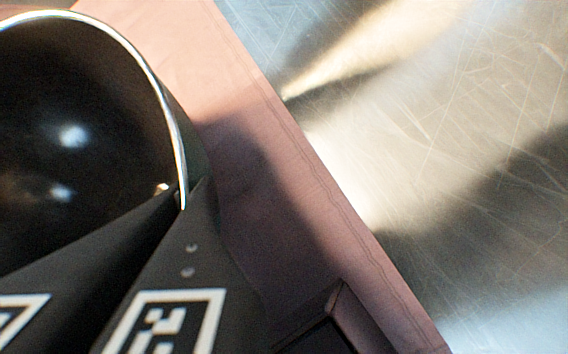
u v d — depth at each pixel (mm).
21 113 219
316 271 197
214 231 78
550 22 177
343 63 217
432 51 197
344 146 206
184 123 131
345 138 207
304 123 219
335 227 198
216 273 60
